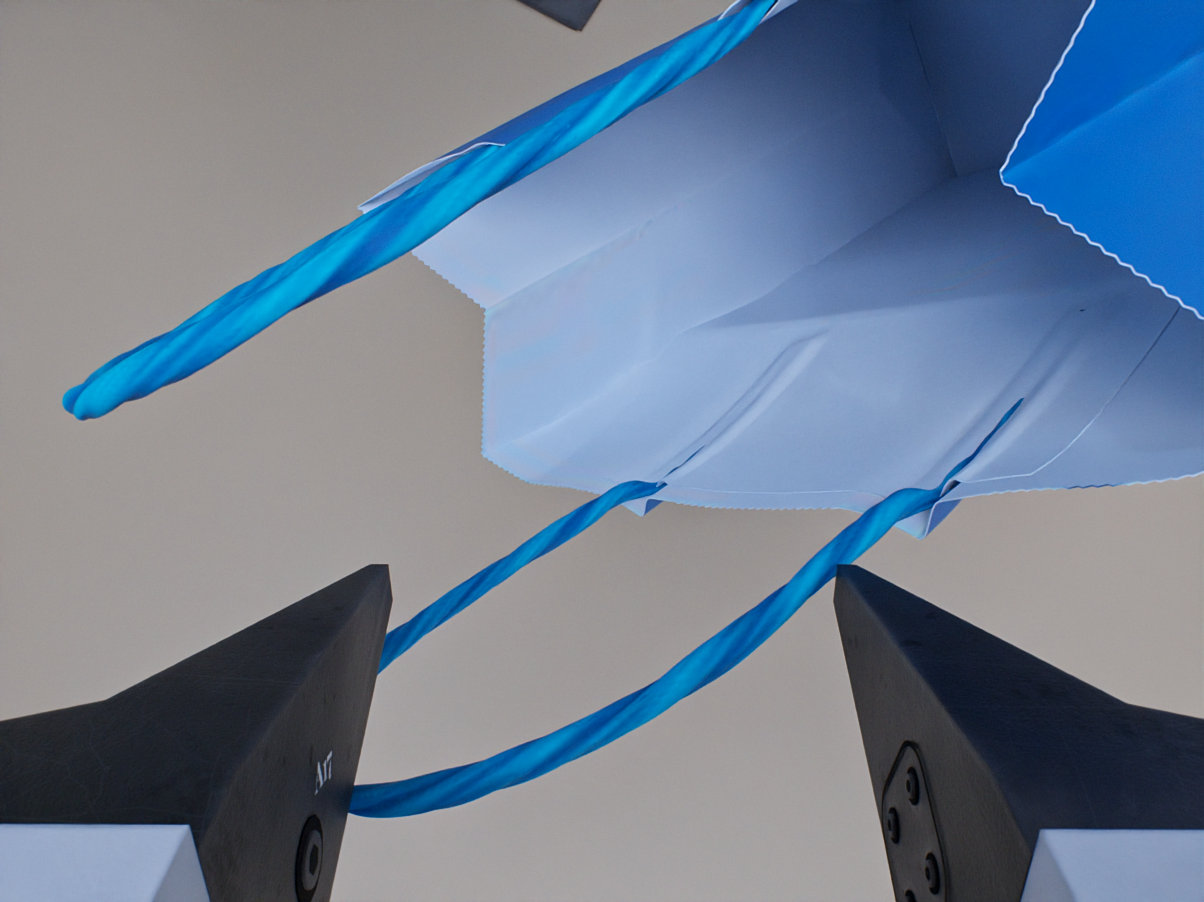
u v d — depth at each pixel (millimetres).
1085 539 479
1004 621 466
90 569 450
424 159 510
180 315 482
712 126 263
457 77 523
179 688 93
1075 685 93
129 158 502
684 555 466
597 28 535
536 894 426
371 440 472
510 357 221
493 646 451
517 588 458
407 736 439
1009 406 158
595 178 240
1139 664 465
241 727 85
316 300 488
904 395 182
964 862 83
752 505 170
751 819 438
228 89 514
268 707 89
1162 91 122
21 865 67
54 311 479
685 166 252
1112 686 462
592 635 455
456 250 216
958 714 87
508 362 222
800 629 460
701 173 253
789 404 204
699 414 224
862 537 134
